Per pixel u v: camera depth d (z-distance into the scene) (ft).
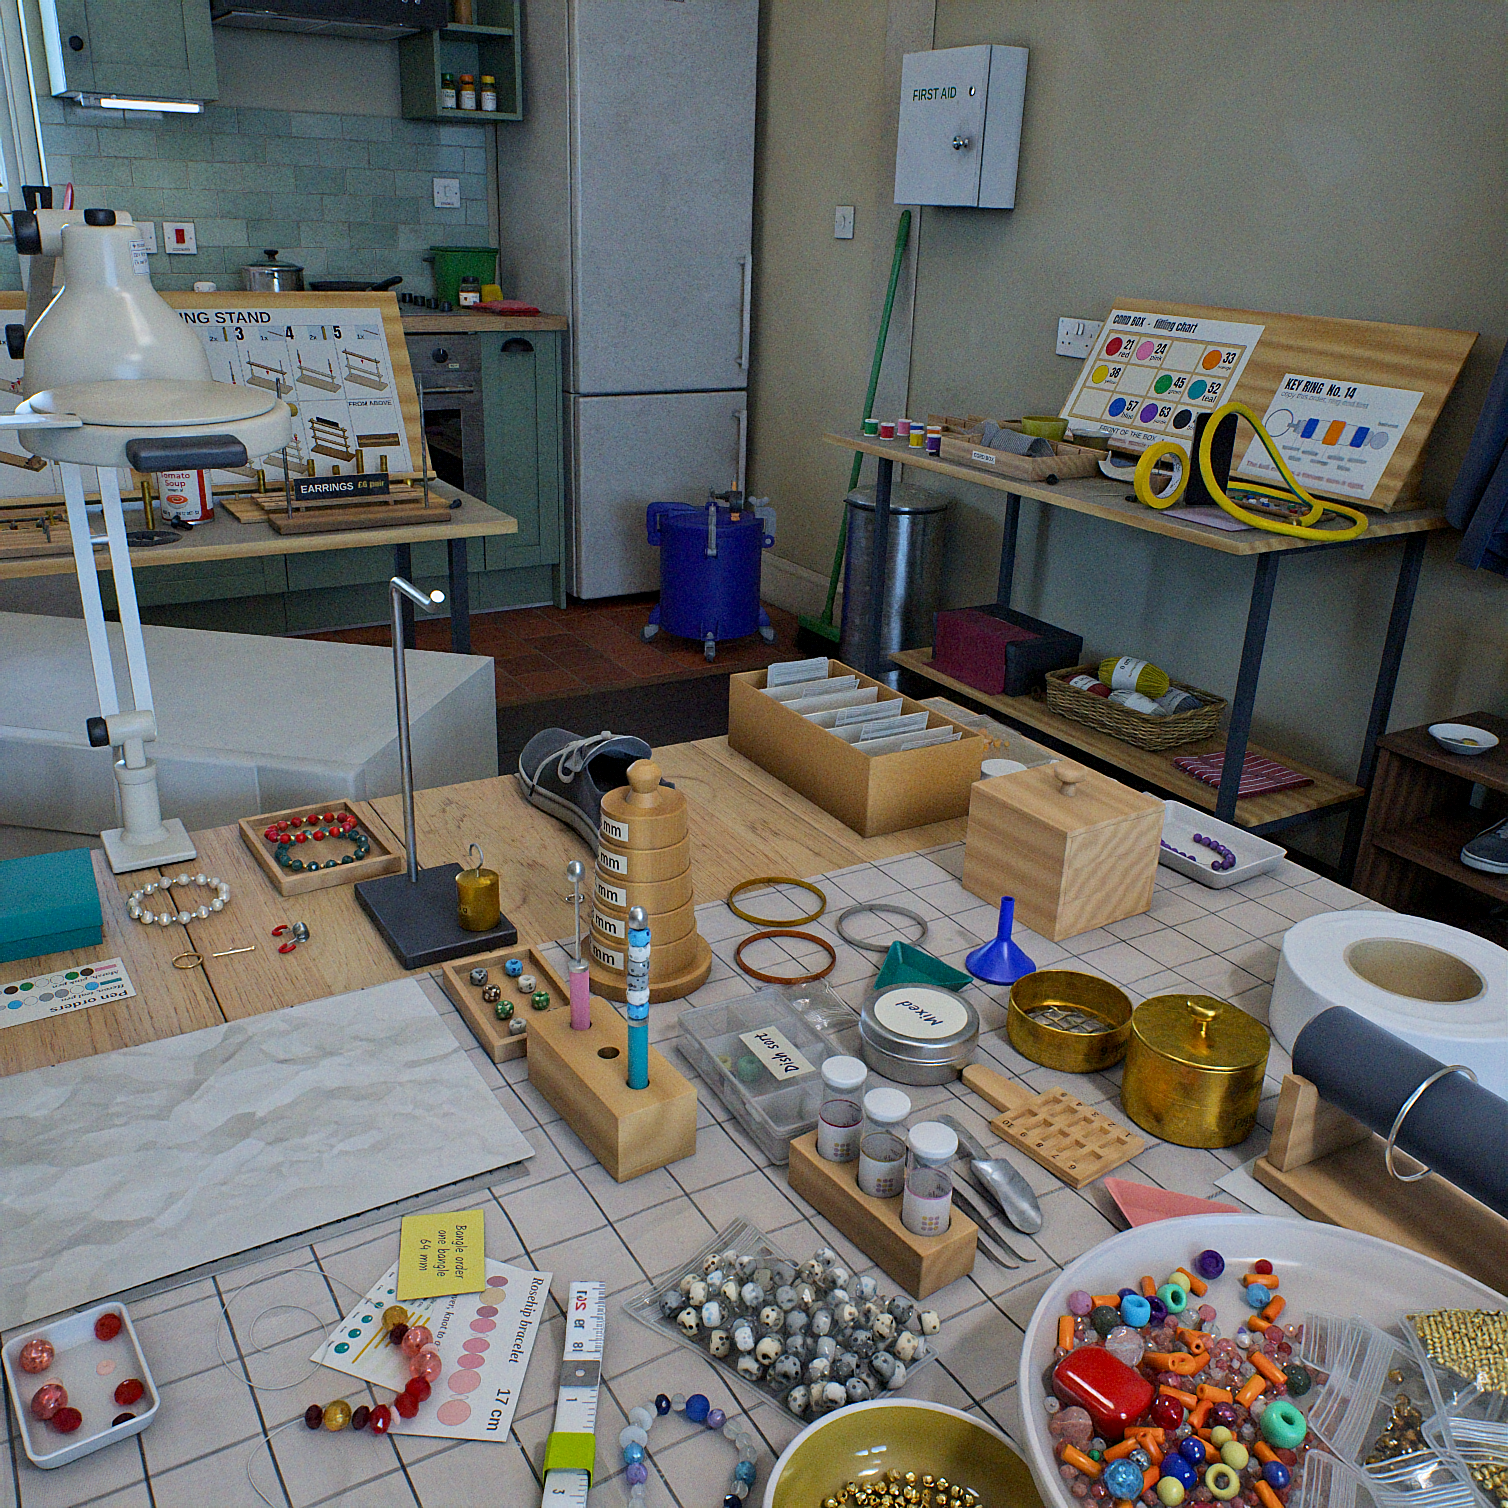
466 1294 2.127
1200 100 9.371
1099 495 8.324
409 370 7.915
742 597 13.166
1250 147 9.097
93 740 3.361
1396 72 8.164
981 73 10.509
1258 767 9.041
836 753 3.800
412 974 3.013
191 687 4.573
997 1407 1.966
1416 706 8.728
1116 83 9.962
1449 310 8.124
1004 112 10.698
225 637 5.094
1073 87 10.315
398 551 8.362
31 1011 2.826
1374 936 2.948
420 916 3.176
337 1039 2.760
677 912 2.917
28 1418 1.870
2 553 6.056
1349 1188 2.372
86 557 3.311
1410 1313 1.941
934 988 2.831
